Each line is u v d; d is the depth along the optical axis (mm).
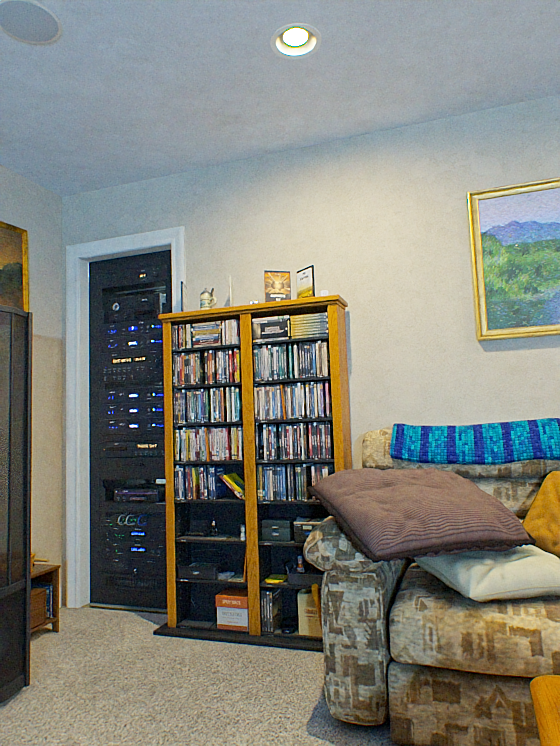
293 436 2654
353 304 2806
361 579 1817
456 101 2590
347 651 1801
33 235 3229
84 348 3386
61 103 2494
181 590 2838
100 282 3430
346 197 2863
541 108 2582
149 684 2199
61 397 3359
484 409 2562
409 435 2333
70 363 3340
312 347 2656
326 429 2603
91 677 2280
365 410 2744
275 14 2001
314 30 2086
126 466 3262
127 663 2405
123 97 2466
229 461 2740
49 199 3374
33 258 3217
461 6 1995
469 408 2584
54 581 2836
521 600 1720
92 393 3387
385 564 1946
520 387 2518
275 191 2998
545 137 2567
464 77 2410
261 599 2643
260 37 2117
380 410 2719
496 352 2564
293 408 2668
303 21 2041
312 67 2306
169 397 2875
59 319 3387
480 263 2591
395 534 1641
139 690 2151
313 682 2166
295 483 2670
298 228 2937
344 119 2709
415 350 2686
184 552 2891
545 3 1995
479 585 1647
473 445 2207
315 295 2877
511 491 2162
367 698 1775
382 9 1995
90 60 2213
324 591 1857
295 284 2918
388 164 2803
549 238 2505
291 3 1952
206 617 2835
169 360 2893
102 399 3357
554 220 2504
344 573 1838
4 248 2997
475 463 2184
